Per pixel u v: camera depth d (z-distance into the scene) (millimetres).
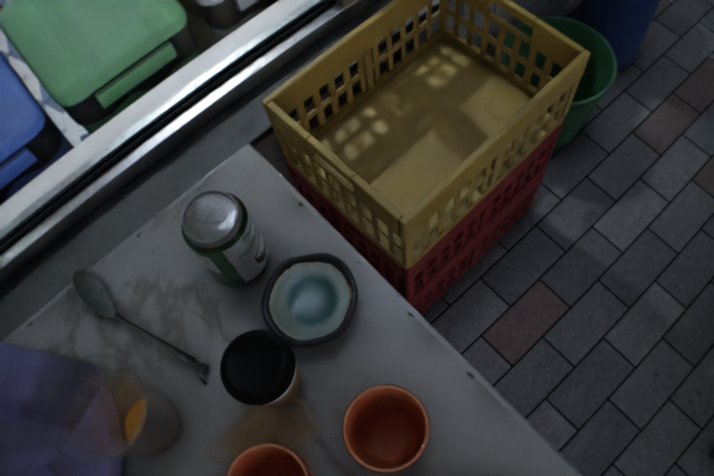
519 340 1332
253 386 487
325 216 1263
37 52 1083
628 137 1529
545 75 1051
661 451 1209
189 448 570
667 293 1350
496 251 1423
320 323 603
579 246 1414
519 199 1283
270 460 542
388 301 619
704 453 1198
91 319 632
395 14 1020
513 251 1420
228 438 572
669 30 1671
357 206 958
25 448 527
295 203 673
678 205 1439
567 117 1350
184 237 548
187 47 1167
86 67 1055
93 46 1069
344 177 884
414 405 516
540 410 1265
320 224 660
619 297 1356
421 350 596
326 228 658
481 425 562
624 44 1502
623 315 1338
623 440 1225
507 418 563
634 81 1602
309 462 558
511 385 1292
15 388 603
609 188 1471
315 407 579
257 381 488
